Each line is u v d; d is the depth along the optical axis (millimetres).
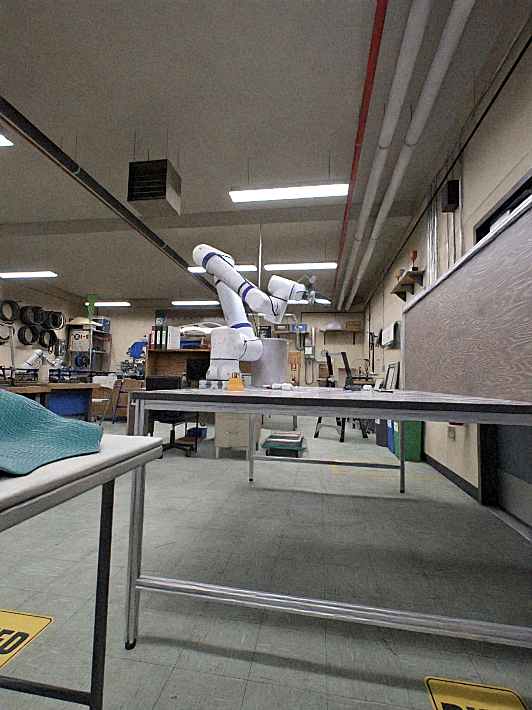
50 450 564
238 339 1849
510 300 1205
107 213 4984
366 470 3337
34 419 646
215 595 1047
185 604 1297
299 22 2262
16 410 642
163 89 2814
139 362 9676
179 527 1963
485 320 1390
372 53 2100
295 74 2646
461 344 1630
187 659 1043
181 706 894
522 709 908
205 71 2640
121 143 3479
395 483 2928
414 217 4348
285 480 2937
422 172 3834
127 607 1085
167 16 2244
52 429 627
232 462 3525
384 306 6300
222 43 2416
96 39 2410
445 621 933
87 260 7040
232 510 2236
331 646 1109
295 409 1046
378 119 3078
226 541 1808
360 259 6596
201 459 3622
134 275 8002
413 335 2508
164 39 2398
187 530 1927
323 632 1170
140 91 2839
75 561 1577
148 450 708
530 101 1950
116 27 2323
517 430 2191
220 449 4159
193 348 4265
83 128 3281
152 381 3661
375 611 967
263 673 1000
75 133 3351
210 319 9963
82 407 3363
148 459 704
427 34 2319
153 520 2050
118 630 1155
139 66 2611
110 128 3272
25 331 8064
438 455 3365
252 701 912
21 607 1257
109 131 3313
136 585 1093
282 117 3082
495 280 1313
